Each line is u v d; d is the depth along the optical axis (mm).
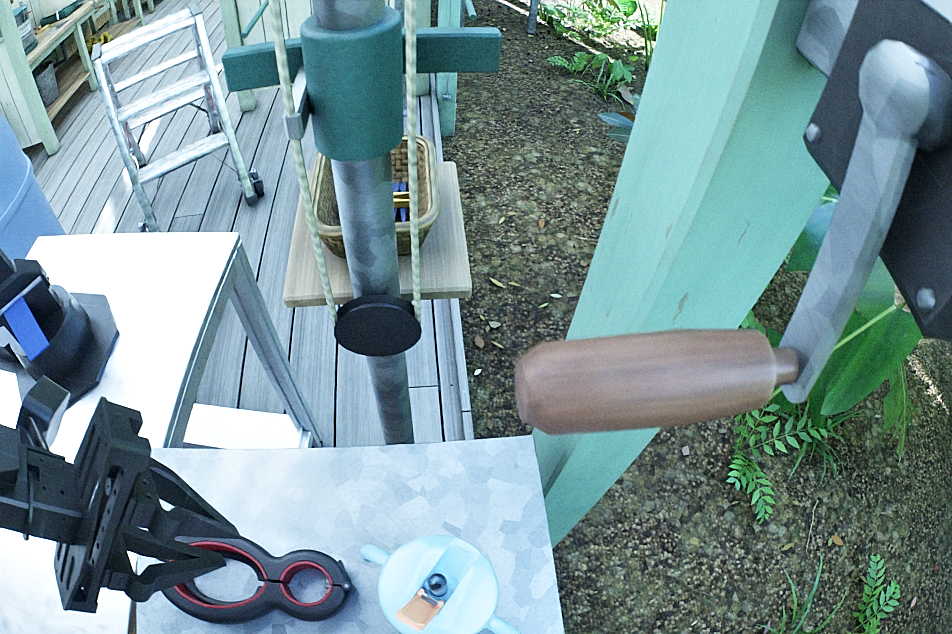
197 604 354
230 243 740
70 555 217
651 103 267
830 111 127
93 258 715
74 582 206
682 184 246
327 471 462
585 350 128
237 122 2241
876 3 91
